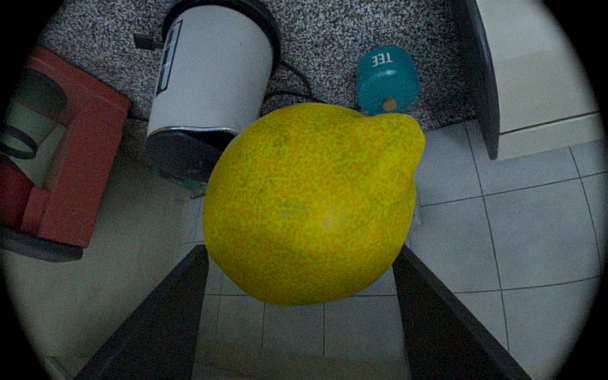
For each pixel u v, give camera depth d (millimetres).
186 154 291
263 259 75
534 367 313
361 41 397
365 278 81
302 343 511
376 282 474
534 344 319
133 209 767
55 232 368
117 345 52
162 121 273
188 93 277
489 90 264
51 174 442
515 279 361
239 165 76
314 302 86
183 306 85
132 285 722
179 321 82
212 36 302
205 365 612
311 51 418
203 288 104
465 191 442
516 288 356
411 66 396
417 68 438
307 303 87
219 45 301
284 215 68
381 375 424
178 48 299
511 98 267
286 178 69
